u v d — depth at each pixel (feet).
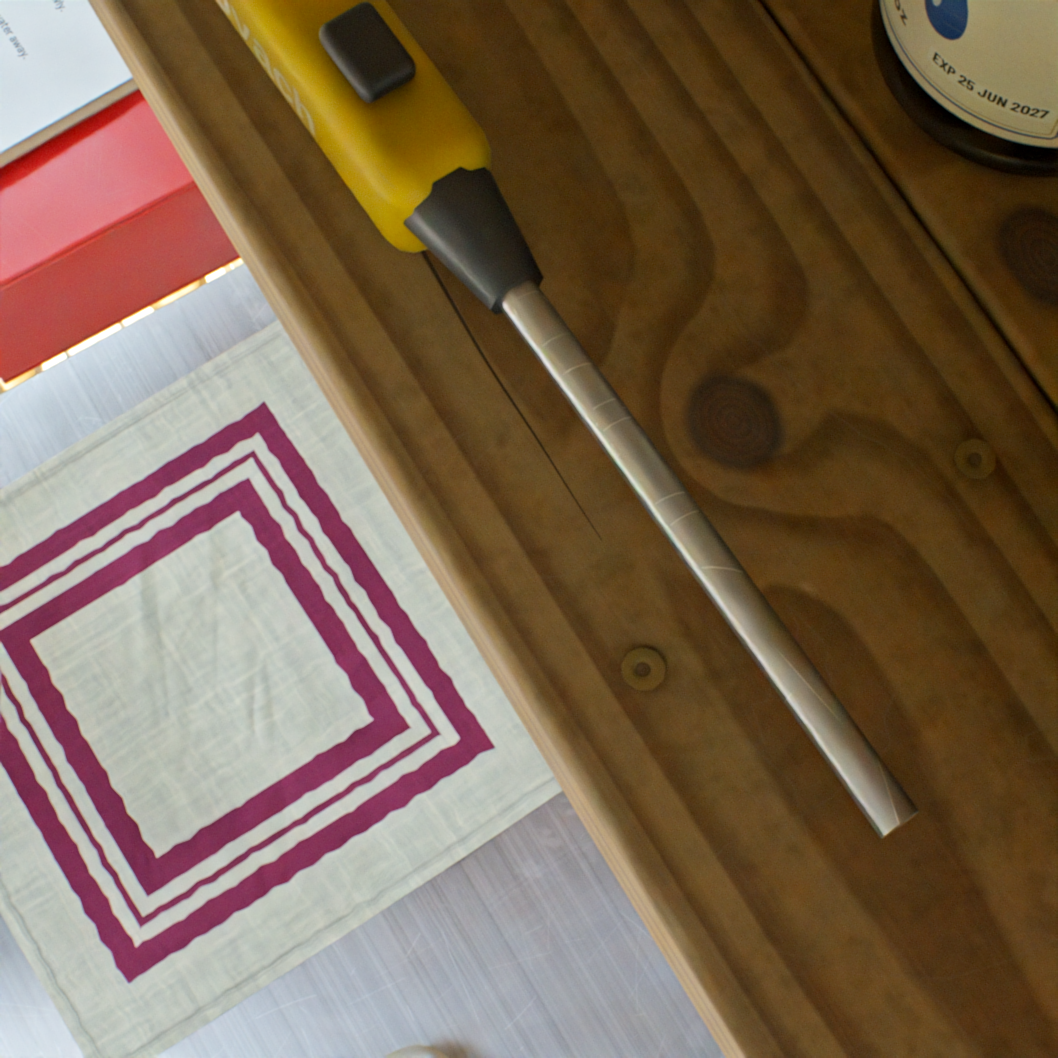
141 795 3.705
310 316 1.358
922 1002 1.228
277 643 3.795
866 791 1.196
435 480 1.324
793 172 1.395
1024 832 1.261
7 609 3.806
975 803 1.266
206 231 4.134
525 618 1.297
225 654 3.787
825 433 1.338
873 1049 1.219
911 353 1.356
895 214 1.387
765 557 1.312
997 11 1.223
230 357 3.966
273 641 3.796
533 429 1.336
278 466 3.900
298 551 3.849
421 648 3.797
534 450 1.331
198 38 1.420
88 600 3.814
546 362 1.280
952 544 1.317
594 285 1.367
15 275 3.875
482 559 1.309
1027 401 1.347
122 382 3.950
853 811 1.263
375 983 3.614
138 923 3.635
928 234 1.396
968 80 1.299
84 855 3.670
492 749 3.742
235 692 3.766
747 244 1.378
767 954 1.236
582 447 1.333
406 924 3.647
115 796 3.704
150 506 3.872
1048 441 1.339
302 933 3.635
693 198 1.388
